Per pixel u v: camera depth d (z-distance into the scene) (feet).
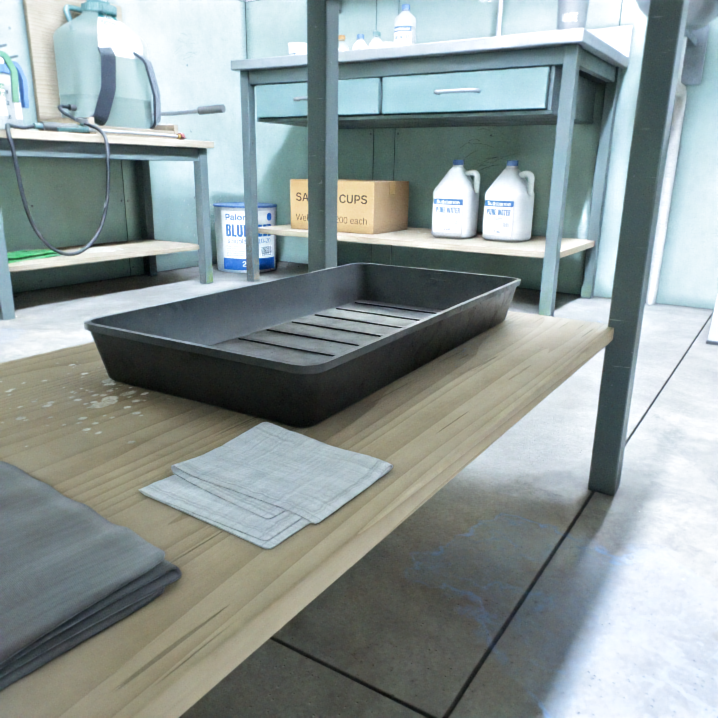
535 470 3.579
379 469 1.565
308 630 2.316
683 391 4.918
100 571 1.106
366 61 7.550
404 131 9.493
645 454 3.810
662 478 3.516
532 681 2.108
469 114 7.089
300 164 10.596
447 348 2.607
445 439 1.793
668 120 2.853
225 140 10.590
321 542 1.292
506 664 2.177
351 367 1.925
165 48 9.356
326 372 1.802
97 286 8.646
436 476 1.613
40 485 1.399
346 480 1.520
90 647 1.005
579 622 2.385
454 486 3.381
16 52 7.665
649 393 4.859
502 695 2.049
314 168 3.828
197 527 1.338
